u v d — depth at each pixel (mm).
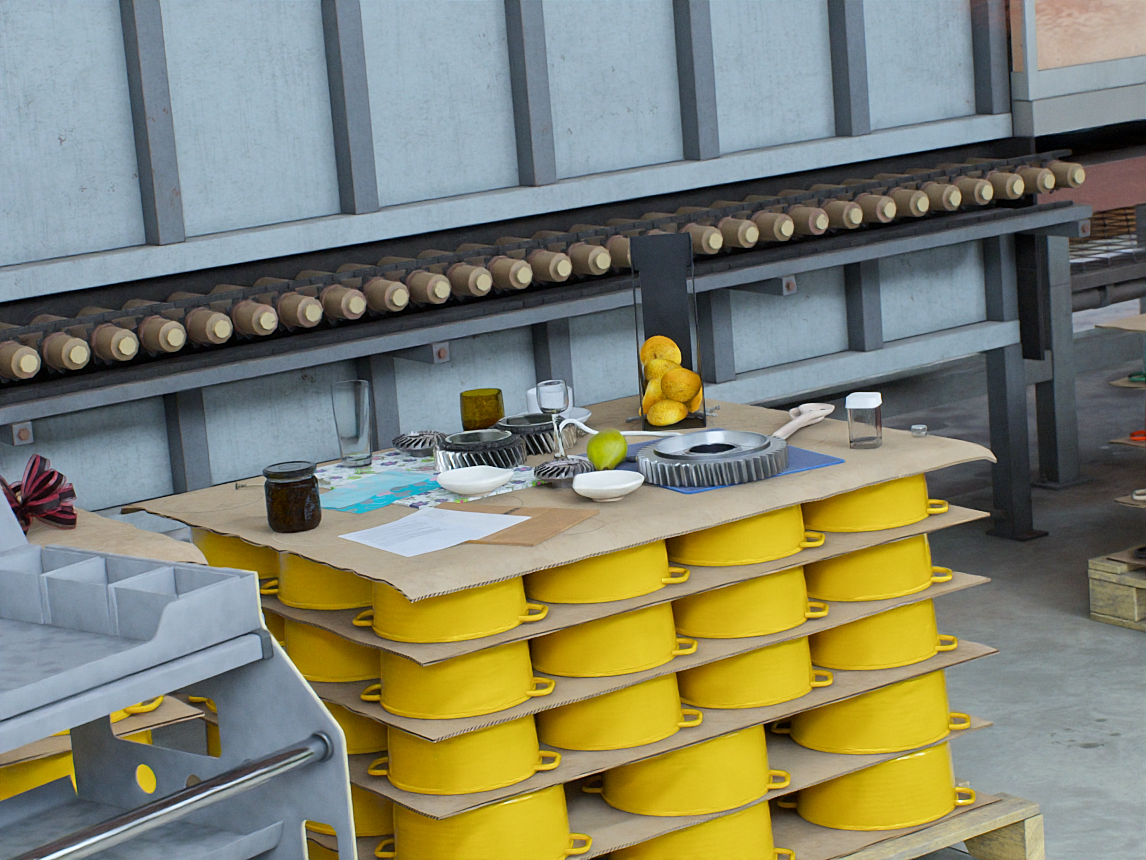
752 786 4412
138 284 5624
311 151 5821
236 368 5385
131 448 5657
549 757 4285
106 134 5545
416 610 4100
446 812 4070
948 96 6845
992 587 6627
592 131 6234
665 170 6284
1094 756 5355
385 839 4336
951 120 6803
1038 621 6308
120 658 2864
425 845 4167
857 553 4573
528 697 4187
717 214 6056
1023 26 6795
